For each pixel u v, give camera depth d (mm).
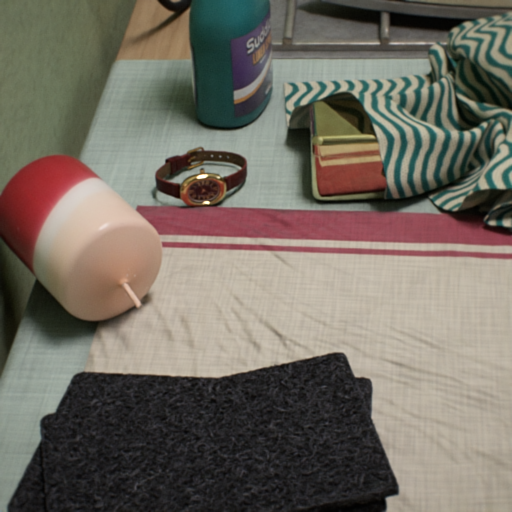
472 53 956
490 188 857
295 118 969
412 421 729
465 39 980
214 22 953
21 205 806
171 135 998
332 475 637
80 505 642
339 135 886
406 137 888
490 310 804
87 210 783
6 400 761
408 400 743
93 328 812
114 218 777
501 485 681
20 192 810
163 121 1016
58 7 991
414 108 965
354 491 626
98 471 660
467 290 822
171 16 1210
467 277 832
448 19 1170
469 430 719
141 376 728
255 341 791
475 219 883
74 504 643
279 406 683
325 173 897
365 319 803
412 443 714
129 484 650
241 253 864
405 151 888
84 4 1079
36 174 813
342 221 888
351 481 631
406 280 834
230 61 967
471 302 812
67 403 717
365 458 644
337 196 907
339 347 783
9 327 867
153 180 947
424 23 1166
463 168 912
